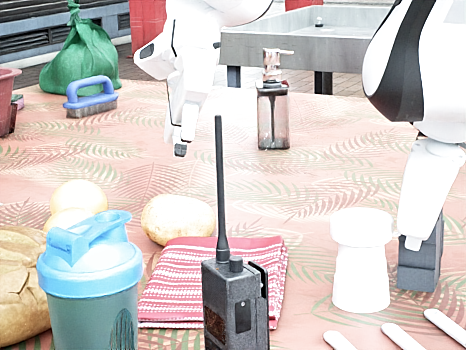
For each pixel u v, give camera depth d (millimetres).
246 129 1854
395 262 1133
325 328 959
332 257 1155
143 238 1243
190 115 1225
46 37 8570
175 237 1183
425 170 938
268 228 1268
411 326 958
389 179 1482
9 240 990
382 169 1540
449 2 770
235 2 1256
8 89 1820
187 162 1619
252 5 1271
